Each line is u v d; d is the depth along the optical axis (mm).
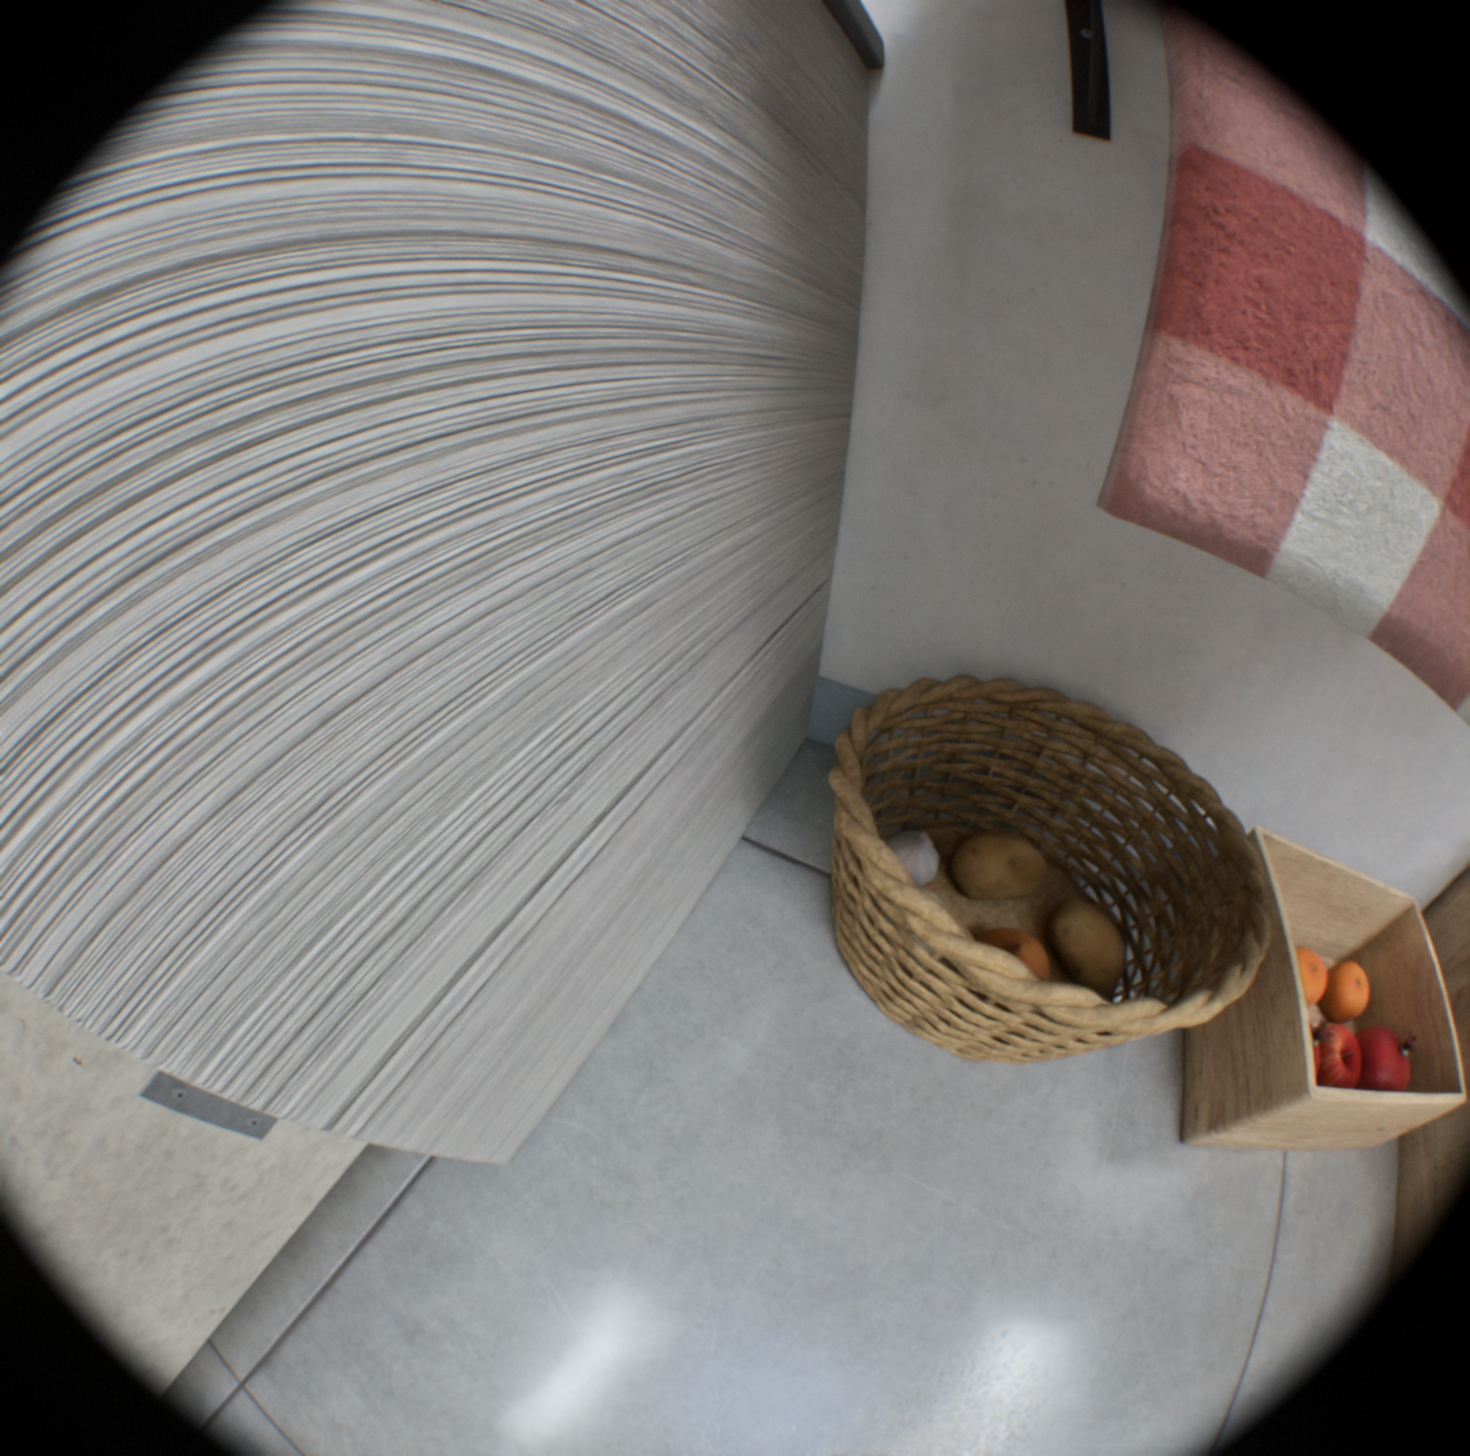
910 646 386
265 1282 96
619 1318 144
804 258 163
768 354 174
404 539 83
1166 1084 213
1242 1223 109
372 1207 166
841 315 220
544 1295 149
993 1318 127
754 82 77
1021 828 370
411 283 56
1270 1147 136
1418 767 142
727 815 341
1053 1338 105
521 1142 213
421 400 72
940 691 308
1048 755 333
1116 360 183
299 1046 83
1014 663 345
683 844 284
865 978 298
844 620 403
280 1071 77
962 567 325
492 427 89
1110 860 314
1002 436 255
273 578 61
